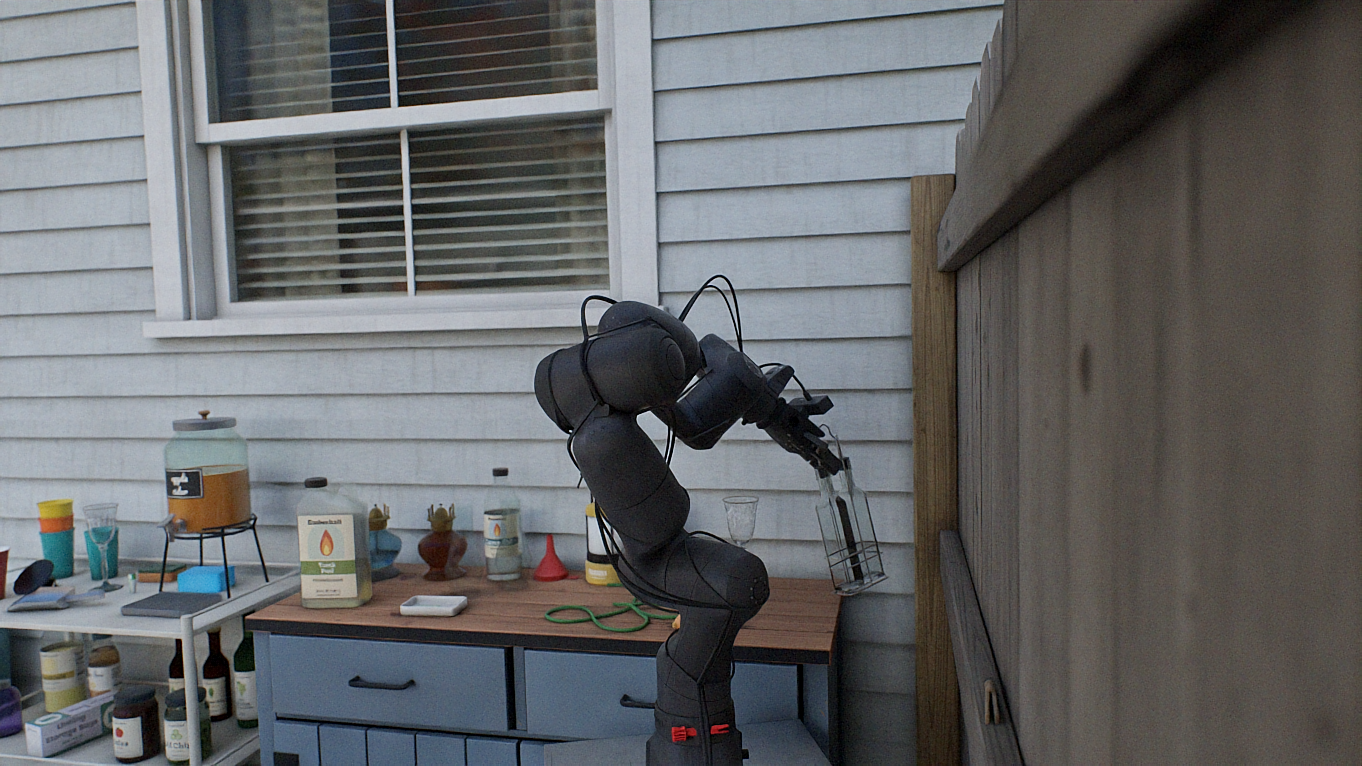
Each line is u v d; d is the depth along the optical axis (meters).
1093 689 0.581
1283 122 0.286
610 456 1.184
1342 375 0.249
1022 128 0.591
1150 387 0.446
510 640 1.756
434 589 2.054
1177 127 0.399
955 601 1.431
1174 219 0.404
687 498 1.290
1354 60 0.241
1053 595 0.729
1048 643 0.757
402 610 1.867
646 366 1.183
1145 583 0.459
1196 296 0.371
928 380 1.895
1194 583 0.377
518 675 1.775
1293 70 0.278
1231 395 0.333
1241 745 0.327
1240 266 0.323
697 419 1.577
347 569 1.924
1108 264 0.527
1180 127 0.394
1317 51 0.262
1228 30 0.291
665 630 1.739
